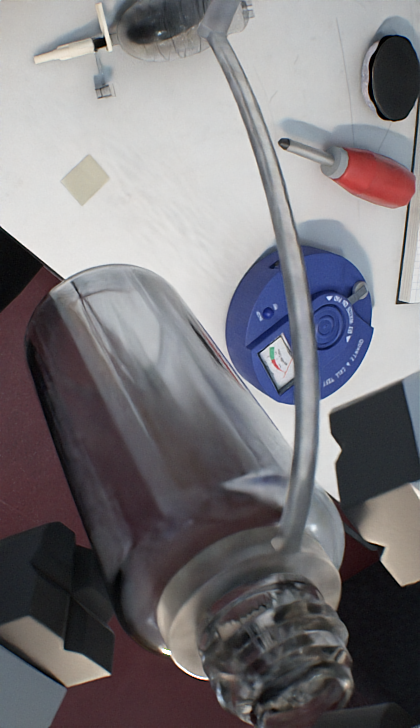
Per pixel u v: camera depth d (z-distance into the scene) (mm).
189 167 491
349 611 1914
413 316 611
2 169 440
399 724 66
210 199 504
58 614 108
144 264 497
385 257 581
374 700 1668
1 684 107
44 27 425
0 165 439
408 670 1699
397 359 617
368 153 520
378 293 588
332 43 509
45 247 465
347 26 510
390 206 547
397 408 93
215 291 525
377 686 1684
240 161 505
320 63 509
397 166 529
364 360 601
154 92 466
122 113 461
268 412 575
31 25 421
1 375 1445
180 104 475
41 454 1528
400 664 1721
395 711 64
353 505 87
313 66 508
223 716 1984
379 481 87
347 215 555
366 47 521
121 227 483
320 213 544
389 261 584
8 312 1416
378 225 570
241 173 508
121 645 1758
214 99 484
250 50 485
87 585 117
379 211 567
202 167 495
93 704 1776
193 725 1946
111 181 471
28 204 453
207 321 529
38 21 422
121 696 1806
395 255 585
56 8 424
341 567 2002
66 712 1748
